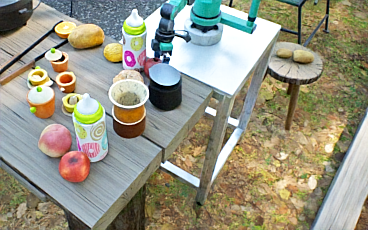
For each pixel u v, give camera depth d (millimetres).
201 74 1217
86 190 871
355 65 2412
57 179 889
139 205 1307
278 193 1750
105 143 904
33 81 1069
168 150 995
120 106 886
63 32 1239
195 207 1688
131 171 910
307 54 1822
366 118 1975
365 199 1646
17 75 1126
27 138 971
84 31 1184
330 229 1541
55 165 916
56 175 897
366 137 1885
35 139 970
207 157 1430
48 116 1015
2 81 1091
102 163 924
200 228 1620
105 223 869
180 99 1049
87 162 857
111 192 869
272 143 1951
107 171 908
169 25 1014
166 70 1057
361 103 2175
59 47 1221
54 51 1117
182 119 1030
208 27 1298
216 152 1379
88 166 857
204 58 1273
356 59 2452
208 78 1204
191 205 1696
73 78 1076
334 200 1634
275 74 1810
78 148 913
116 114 938
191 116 1042
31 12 1277
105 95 1087
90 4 2826
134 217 1330
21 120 1013
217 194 1736
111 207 853
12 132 984
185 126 1034
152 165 957
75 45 1199
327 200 1634
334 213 1592
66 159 847
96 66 1174
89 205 845
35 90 975
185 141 1947
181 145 1926
